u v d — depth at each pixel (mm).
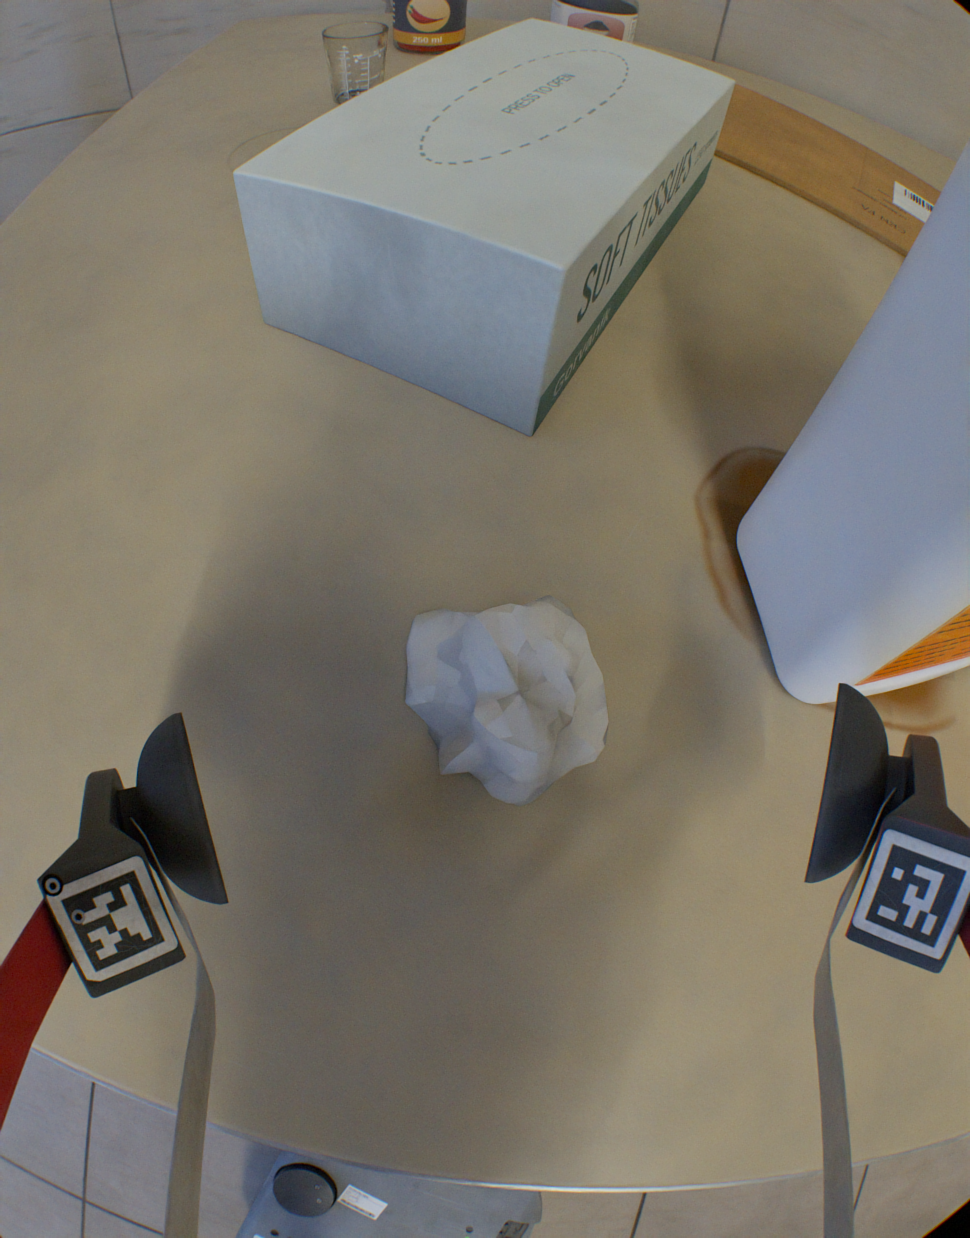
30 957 76
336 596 197
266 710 182
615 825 173
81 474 212
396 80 211
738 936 160
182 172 298
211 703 182
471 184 174
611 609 199
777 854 170
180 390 228
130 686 182
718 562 208
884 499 127
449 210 167
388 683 187
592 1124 138
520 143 188
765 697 190
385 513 209
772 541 180
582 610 199
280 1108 137
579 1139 136
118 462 214
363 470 215
